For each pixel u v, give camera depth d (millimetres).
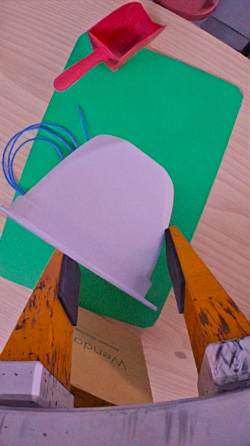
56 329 88
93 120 407
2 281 427
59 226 102
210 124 413
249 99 416
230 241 434
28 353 74
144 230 114
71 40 398
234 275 440
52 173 106
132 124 409
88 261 103
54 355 81
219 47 407
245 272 440
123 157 118
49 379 70
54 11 392
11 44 395
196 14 941
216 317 77
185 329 445
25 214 98
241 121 419
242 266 439
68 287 105
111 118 407
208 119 412
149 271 111
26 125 408
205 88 408
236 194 428
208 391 66
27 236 418
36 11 391
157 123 410
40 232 98
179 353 448
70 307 103
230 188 427
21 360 72
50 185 104
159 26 385
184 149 415
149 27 394
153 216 117
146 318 435
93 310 431
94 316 428
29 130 409
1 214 418
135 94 405
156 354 447
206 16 976
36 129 409
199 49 406
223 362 61
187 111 410
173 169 417
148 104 407
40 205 101
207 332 73
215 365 61
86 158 112
